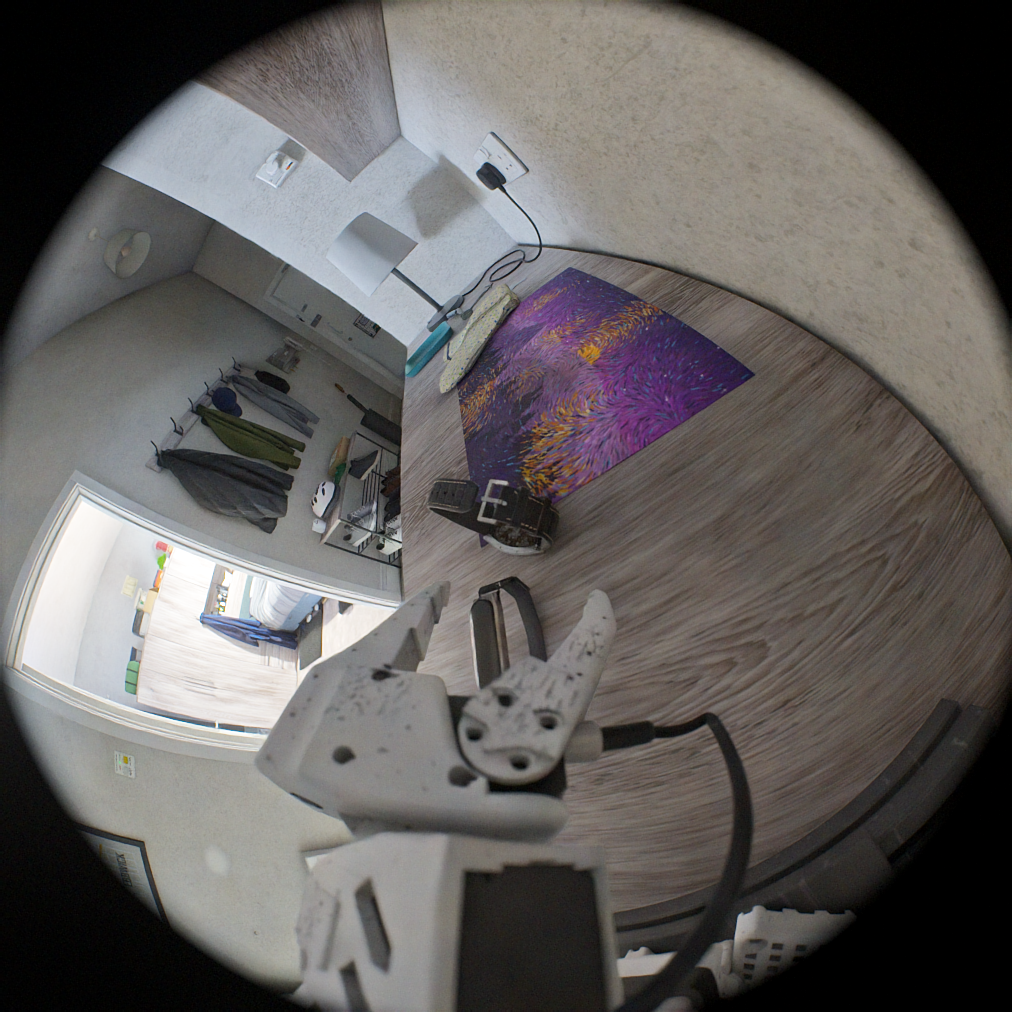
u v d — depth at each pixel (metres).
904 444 0.058
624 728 0.056
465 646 0.211
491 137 0.179
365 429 2.426
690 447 0.155
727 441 0.140
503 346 0.350
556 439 0.227
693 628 0.121
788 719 0.071
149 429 0.744
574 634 0.087
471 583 0.231
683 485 0.151
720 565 0.123
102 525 1.186
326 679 0.056
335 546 1.522
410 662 0.085
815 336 0.114
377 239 0.397
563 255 0.374
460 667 0.206
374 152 0.287
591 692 0.065
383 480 2.181
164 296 0.847
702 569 0.129
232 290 1.547
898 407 0.061
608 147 0.116
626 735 0.054
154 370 0.797
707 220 0.123
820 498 0.095
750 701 0.088
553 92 0.073
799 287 0.098
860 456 0.080
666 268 0.231
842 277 0.059
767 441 0.122
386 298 0.641
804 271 0.084
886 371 0.066
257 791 0.496
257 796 0.480
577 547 0.183
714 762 0.084
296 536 1.372
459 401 0.363
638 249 0.242
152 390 0.780
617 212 0.205
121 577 1.474
